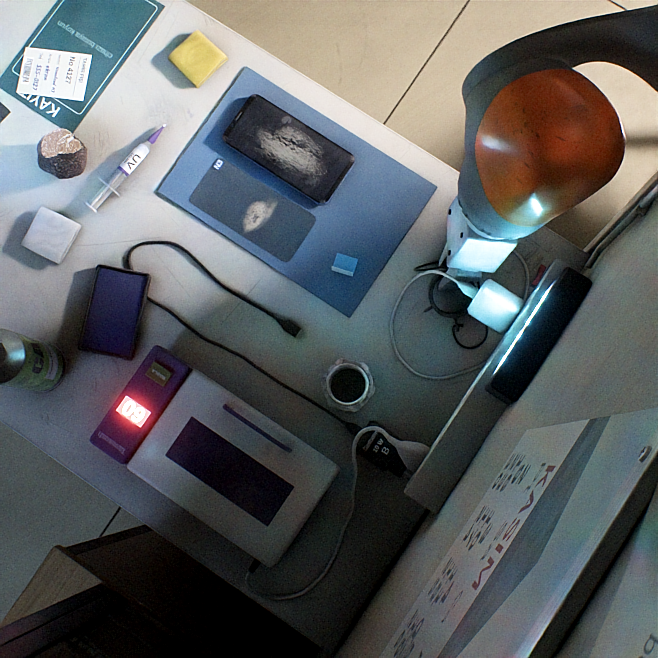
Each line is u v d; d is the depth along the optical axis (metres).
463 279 1.260
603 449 0.443
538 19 2.422
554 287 1.112
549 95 1.001
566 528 0.413
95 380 1.372
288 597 1.312
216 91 1.430
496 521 0.620
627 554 0.330
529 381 1.114
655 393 0.446
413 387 1.353
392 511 1.328
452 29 2.426
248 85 1.426
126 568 1.554
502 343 1.197
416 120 2.394
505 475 0.725
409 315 1.369
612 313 0.779
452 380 1.352
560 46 1.056
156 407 1.293
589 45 1.052
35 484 2.295
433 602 0.661
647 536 0.273
